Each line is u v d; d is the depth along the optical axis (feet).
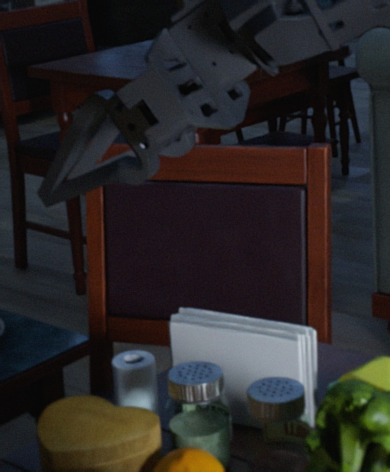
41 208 15.449
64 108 11.665
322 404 3.184
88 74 11.037
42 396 7.157
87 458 3.384
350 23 1.996
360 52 9.354
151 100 1.906
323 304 6.091
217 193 6.208
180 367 3.679
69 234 12.081
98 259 6.494
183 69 2.030
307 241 6.109
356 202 14.837
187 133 2.268
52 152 12.272
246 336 3.858
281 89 11.315
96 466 3.395
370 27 2.015
